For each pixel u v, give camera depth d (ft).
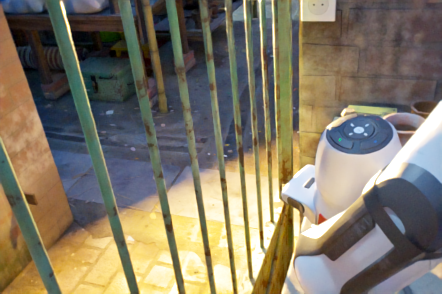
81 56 13.554
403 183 0.989
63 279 6.577
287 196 2.073
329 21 3.784
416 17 3.545
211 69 2.294
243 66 12.773
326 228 1.501
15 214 1.157
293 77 11.810
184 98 2.031
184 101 2.038
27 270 6.785
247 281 3.511
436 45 3.611
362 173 1.565
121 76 11.256
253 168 8.480
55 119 11.011
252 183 8.074
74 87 1.317
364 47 3.809
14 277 6.646
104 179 1.490
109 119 10.767
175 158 9.033
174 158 9.036
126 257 1.676
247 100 10.924
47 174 6.932
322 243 1.368
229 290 6.117
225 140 9.438
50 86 11.761
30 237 1.198
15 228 6.565
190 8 14.993
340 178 1.624
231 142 9.346
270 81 11.731
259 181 3.436
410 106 3.674
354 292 1.324
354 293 1.328
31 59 13.793
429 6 3.482
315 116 4.299
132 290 1.763
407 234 1.018
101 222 7.569
